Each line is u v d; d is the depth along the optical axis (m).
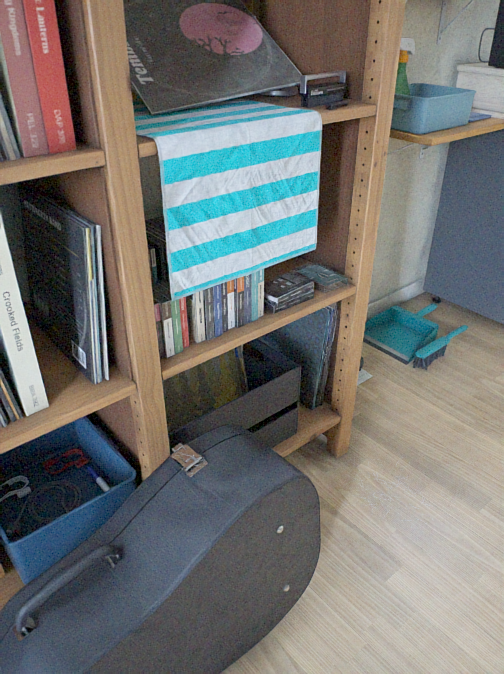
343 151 1.096
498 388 1.702
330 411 1.383
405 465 1.423
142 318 0.825
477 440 1.502
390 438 1.511
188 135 0.747
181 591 0.745
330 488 1.358
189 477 0.827
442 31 1.644
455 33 1.704
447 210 1.967
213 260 0.863
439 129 1.475
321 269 1.204
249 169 0.832
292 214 0.937
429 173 1.937
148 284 0.806
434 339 1.927
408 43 1.440
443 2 1.601
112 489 0.996
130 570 0.762
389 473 1.400
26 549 0.916
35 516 1.096
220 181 0.808
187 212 0.792
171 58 0.941
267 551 0.875
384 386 1.713
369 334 1.971
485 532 1.241
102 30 0.612
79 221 0.776
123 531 0.805
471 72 1.725
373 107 0.968
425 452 1.464
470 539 1.225
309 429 1.326
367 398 1.662
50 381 0.880
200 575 0.761
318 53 1.057
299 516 0.901
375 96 0.969
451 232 1.986
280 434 1.269
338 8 0.985
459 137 1.477
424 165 1.896
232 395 1.356
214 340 0.985
